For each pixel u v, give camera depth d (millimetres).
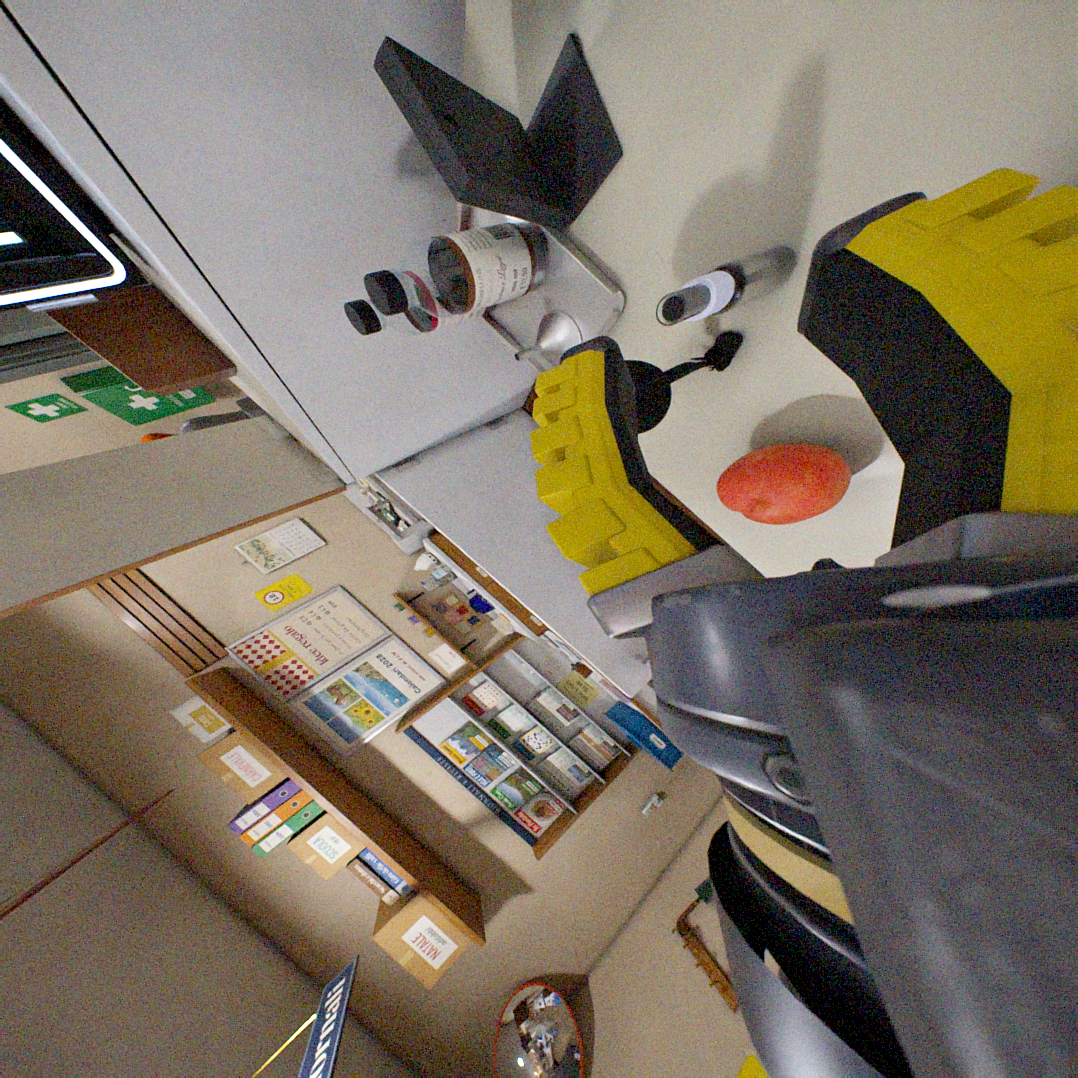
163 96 192
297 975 1581
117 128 193
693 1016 1531
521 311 344
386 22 213
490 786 1999
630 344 295
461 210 294
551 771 2090
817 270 58
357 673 2004
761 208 184
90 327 369
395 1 208
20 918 1151
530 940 1860
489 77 221
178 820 1650
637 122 191
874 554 290
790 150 164
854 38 134
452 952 1576
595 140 207
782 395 246
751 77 156
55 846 1350
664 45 165
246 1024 1334
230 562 2008
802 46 142
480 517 834
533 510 872
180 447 686
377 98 241
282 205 265
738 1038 1410
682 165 192
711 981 1597
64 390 1536
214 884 1619
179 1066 1141
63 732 1636
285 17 191
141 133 199
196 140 213
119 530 595
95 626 1775
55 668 1692
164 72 186
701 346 257
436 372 579
